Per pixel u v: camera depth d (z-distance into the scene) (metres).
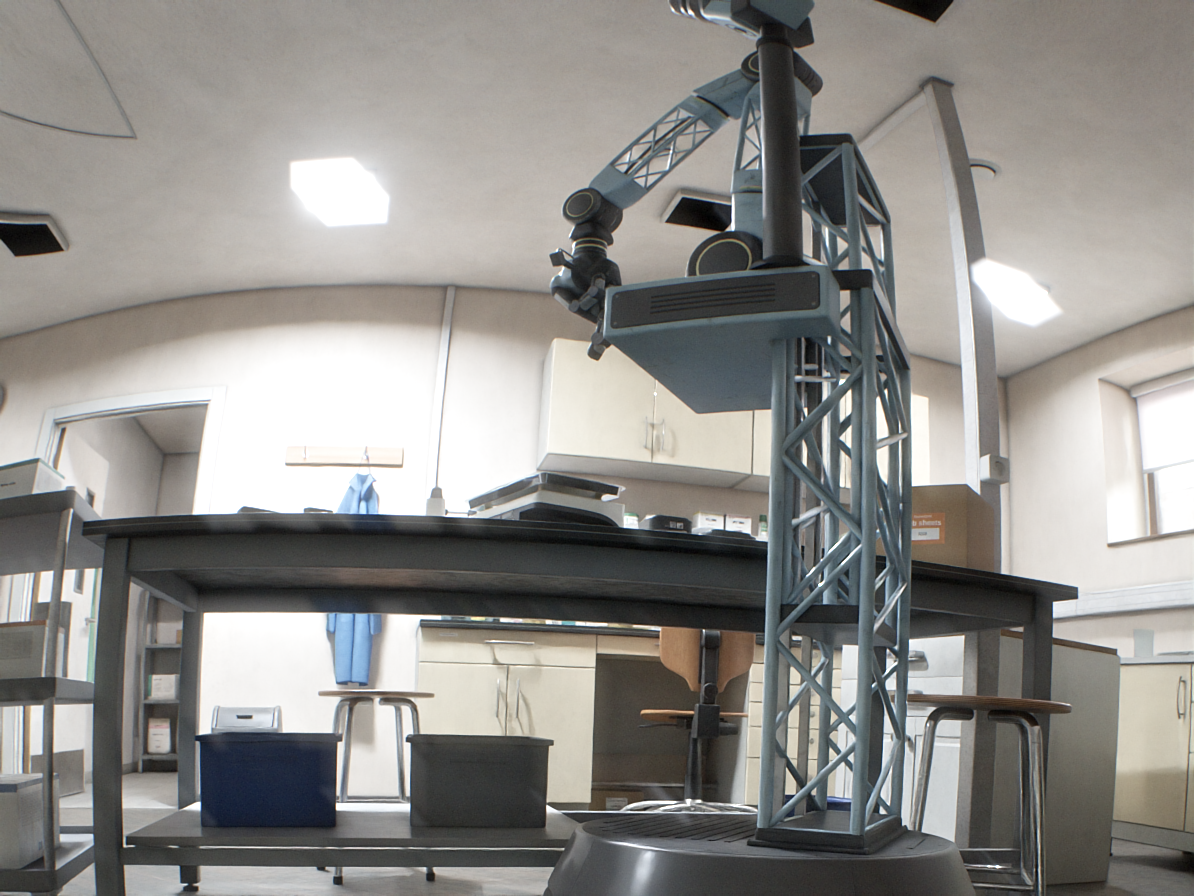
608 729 4.752
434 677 3.942
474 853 1.727
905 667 1.429
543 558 1.700
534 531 1.639
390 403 4.321
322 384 4.210
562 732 4.120
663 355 1.214
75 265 3.019
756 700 4.346
